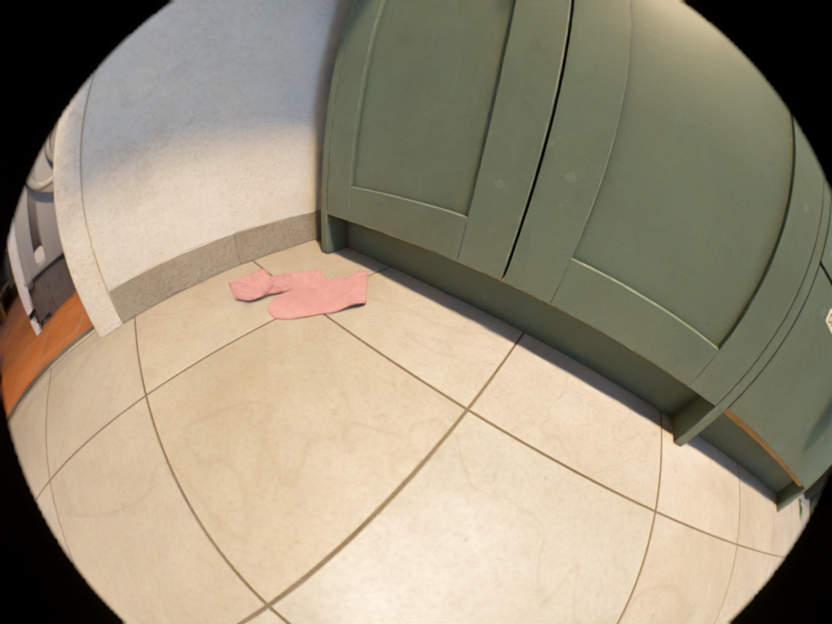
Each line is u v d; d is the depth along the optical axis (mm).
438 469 232
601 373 371
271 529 152
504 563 159
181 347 276
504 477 231
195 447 185
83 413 124
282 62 248
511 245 311
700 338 202
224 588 88
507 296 416
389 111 301
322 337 348
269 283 406
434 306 448
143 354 244
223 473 177
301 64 280
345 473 213
